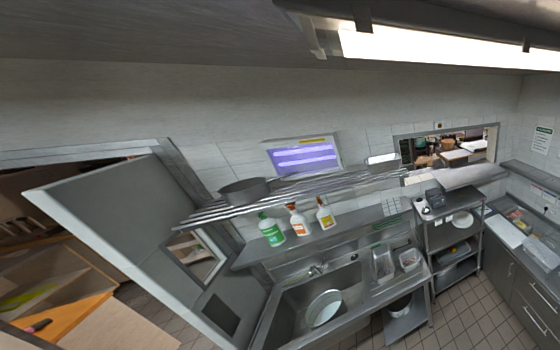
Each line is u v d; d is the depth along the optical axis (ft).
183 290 2.848
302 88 3.501
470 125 5.899
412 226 6.273
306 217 4.417
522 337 5.667
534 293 4.853
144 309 6.547
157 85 2.680
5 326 3.073
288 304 4.476
